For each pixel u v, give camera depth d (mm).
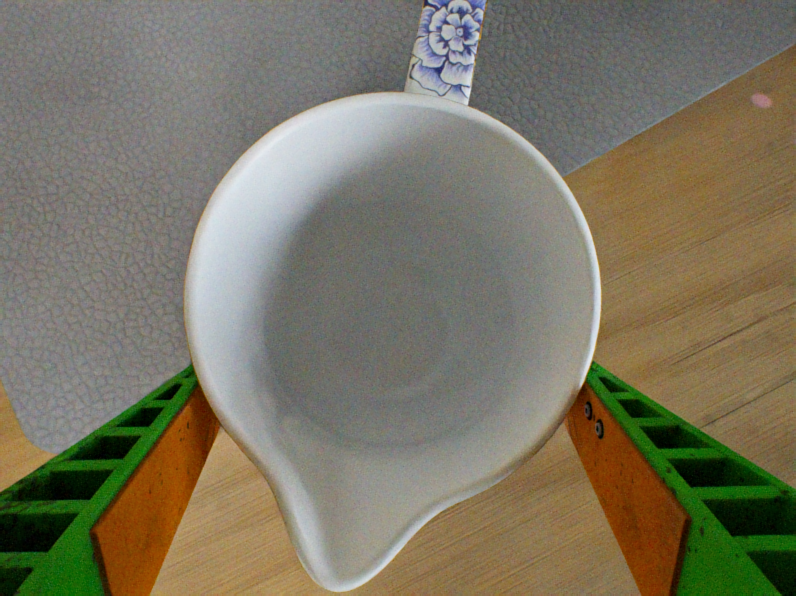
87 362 191
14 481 185
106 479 90
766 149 214
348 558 109
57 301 196
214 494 184
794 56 224
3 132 213
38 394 189
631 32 222
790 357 194
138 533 89
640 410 111
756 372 193
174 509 104
